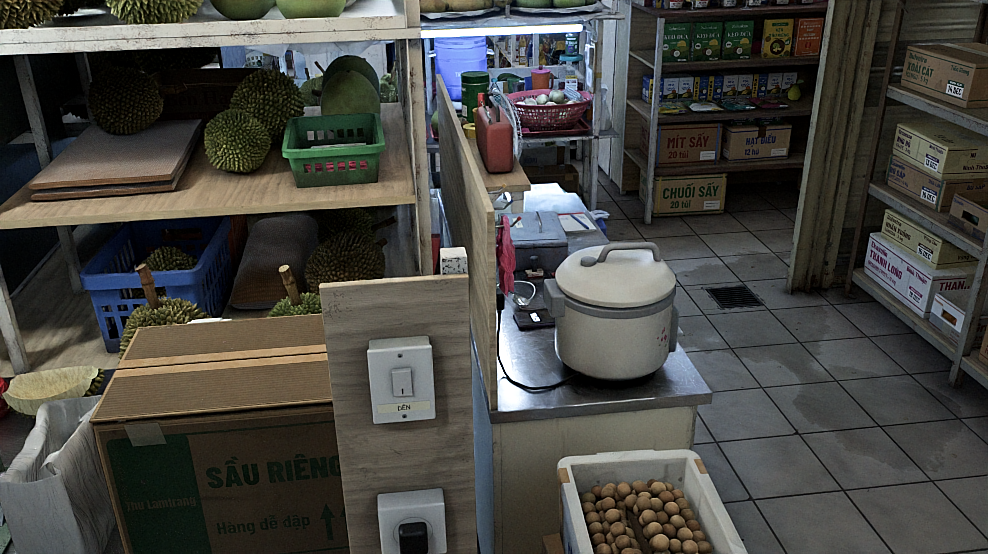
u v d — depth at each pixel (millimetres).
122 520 1204
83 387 1601
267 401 1165
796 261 3825
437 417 1025
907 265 3401
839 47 3419
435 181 4437
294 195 1754
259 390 1191
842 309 3712
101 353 1883
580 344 1761
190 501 1204
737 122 4667
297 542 1262
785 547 2392
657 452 1661
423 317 964
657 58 4293
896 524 2468
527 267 2330
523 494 1818
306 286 2046
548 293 1781
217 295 2015
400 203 1746
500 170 1977
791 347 3417
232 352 1289
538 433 1753
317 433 1184
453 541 1112
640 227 4644
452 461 1056
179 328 1365
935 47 3260
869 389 3125
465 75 2312
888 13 3446
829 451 2790
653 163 4537
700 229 4601
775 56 4482
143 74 2005
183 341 1325
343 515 1251
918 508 2529
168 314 1553
